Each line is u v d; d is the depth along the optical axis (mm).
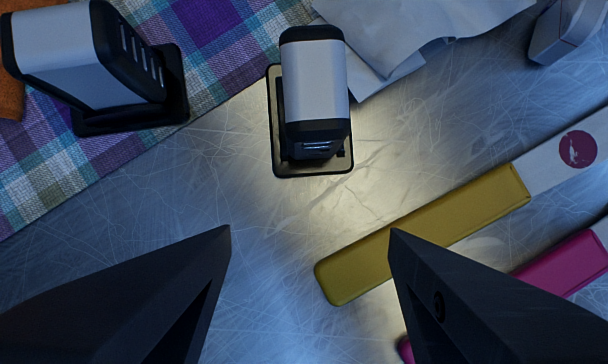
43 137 293
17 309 83
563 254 277
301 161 288
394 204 293
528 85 298
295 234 291
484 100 297
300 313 288
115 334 78
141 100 273
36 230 292
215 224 292
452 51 299
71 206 293
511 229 292
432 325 120
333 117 205
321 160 288
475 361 88
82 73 222
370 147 295
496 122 296
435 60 299
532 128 296
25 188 291
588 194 293
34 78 219
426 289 113
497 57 299
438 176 294
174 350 115
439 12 279
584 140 287
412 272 123
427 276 112
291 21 298
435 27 270
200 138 295
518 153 295
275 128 288
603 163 295
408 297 127
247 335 287
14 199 290
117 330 79
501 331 81
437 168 294
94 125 287
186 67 296
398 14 272
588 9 245
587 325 82
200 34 297
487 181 280
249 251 291
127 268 105
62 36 206
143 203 293
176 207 293
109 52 208
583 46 300
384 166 294
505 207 279
